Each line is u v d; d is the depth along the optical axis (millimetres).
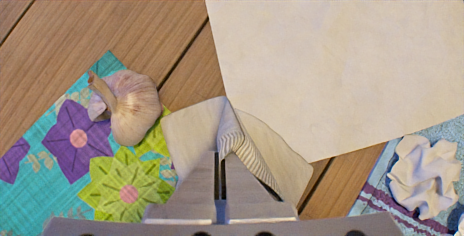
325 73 307
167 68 315
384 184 273
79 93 309
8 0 342
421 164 256
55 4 338
